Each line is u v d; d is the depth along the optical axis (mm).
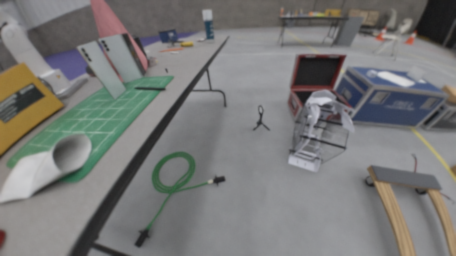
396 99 978
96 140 260
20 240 128
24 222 146
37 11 7722
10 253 111
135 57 482
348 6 6073
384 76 1070
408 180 680
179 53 775
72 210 162
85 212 161
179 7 7265
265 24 7354
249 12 7046
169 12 7501
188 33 7769
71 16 7978
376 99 1035
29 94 297
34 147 258
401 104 995
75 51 8272
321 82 1383
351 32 3296
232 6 6949
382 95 998
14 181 178
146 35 8623
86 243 146
